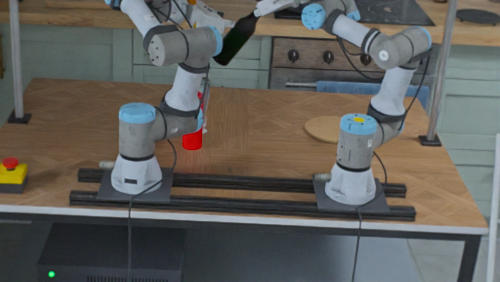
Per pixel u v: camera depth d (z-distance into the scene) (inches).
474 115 121.66
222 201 80.93
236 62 117.01
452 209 84.59
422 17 120.18
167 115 80.85
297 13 118.32
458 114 121.53
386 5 125.13
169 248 97.74
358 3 125.25
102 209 80.53
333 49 114.83
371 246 112.58
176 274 93.80
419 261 126.20
